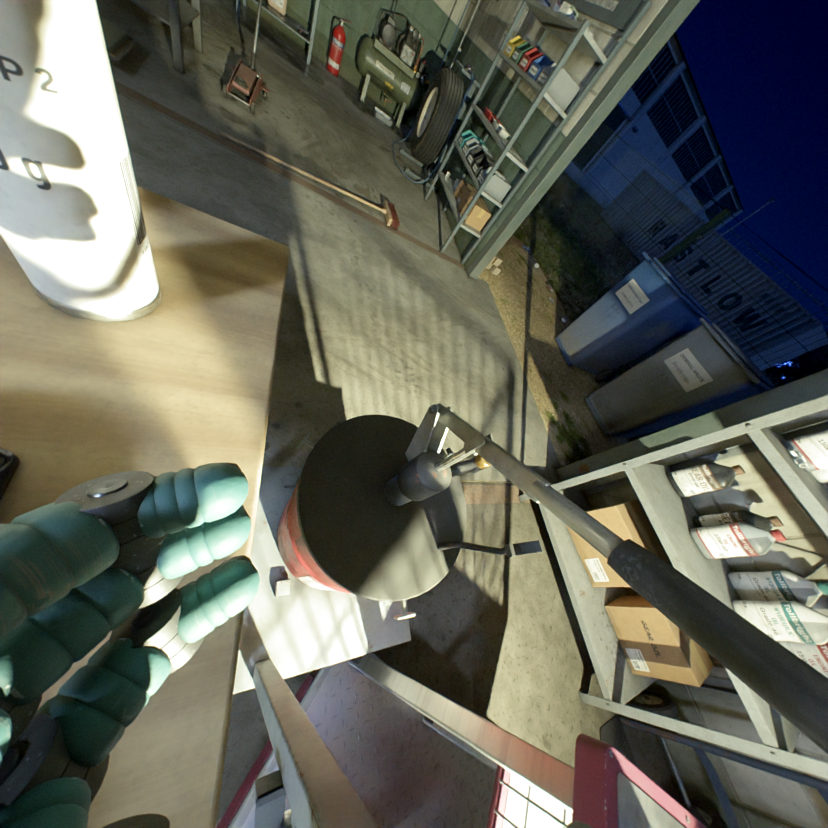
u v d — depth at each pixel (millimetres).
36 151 101
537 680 1153
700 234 2754
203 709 114
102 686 57
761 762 916
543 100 2214
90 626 54
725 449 1230
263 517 689
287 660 588
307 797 197
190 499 60
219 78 2191
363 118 3492
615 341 2627
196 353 181
